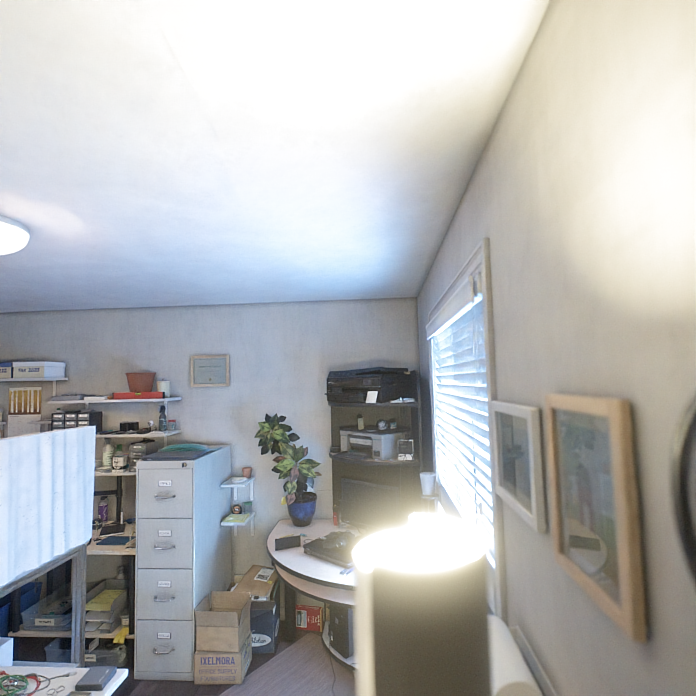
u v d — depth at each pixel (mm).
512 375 1015
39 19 758
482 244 1192
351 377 2869
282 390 3414
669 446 469
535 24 794
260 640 2889
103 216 1638
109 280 2623
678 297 448
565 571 696
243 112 1031
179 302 3372
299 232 1864
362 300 3419
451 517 1925
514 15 773
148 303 3382
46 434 2239
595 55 599
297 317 3447
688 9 422
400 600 368
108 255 2125
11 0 719
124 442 3476
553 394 747
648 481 508
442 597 365
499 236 1089
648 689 519
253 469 3386
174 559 2691
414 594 365
